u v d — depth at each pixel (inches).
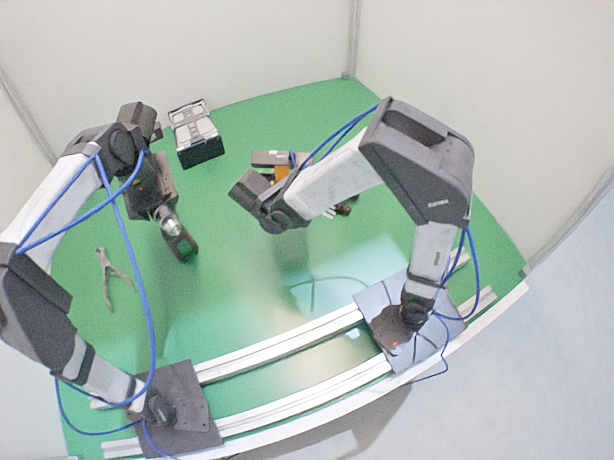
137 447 16.27
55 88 25.88
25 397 14.31
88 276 27.02
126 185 10.74
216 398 20.97
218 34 33.56
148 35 28.61
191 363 20.98
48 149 30.87
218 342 23.86
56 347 7.53
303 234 30.02
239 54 37.62
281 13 34.62
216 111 42.99
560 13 12.48
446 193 10.49
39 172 28.94
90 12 21.45
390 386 21.60
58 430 16.04
